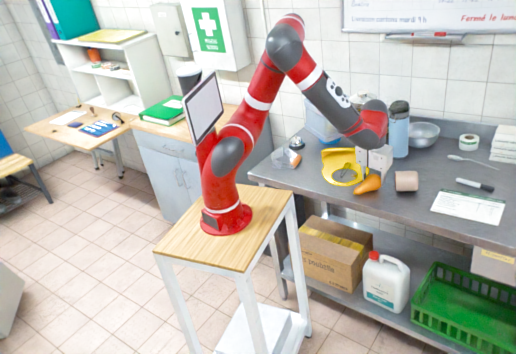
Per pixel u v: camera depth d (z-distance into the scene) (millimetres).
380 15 1884
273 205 1685
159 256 1570
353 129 1310
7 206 3831
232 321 2073
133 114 3029
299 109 2439
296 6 2115
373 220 2539
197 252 1519
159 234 3151
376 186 1669
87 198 3741
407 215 1552
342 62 2118
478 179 1669
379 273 1923
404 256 2282
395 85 2013
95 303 2670
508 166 1711
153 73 2903
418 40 1848
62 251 3163
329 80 1258
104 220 3417
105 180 3963
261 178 1929
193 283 2676
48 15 2989
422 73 1909
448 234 1474
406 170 1792
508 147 1700
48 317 2640
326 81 1249
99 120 2998
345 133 1327
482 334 1712
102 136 2781
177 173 2705
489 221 1461
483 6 1644
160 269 1616
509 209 1503
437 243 2345
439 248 2296
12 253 3240
